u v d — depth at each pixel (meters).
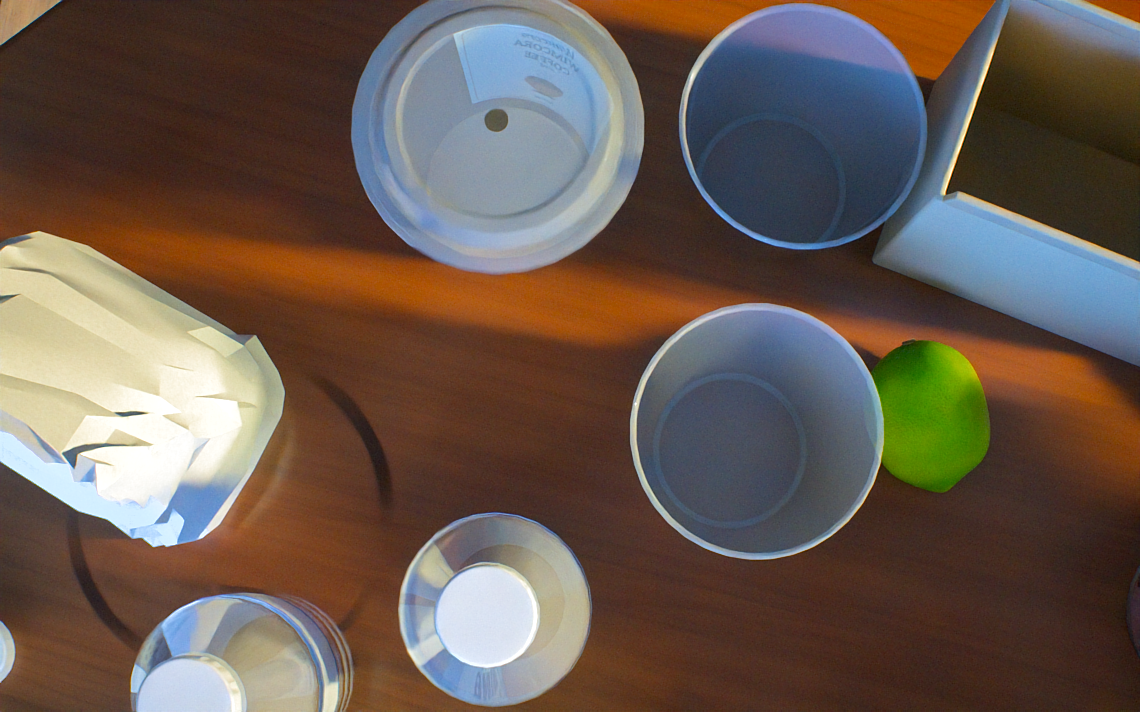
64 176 0.848
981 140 0.848
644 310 0.844
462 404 0.840
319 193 0.848
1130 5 0.857
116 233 0.846
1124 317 0.762
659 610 0.833
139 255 0.845
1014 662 0.831
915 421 0.796
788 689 0.830
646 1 0.856
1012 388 0.842
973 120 0.849
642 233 0.847
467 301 0.844
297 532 0.835
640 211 0.848
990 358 0.843
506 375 0.841
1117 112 0.790
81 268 0.788
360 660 0.831
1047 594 0.834
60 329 0.717
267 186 0.848
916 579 0.834
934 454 0.798
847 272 0.846
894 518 0.837
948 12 0.856
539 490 0.837
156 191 0.848
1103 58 0.734
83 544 0.834
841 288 0.845
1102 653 0.832
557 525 0.836
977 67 0.707
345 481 0.837
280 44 0.854
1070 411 0.841
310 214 0.847
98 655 0.830
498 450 0.839
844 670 0.831
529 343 0.843
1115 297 0.735
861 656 0.831
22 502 0.836
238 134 0.850
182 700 0.625
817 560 0.835
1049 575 0.835
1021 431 0.840
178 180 0.848
